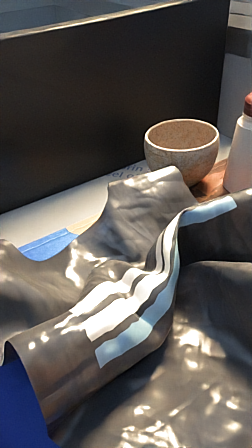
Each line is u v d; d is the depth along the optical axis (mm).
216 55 489
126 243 353
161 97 474
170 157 398
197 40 460
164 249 278
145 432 226
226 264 269
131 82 438
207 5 442
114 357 233
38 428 244
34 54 362
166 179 387
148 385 257
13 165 409
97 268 288
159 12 412
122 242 353
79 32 375
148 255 318
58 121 412
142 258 351
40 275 321
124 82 433
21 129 393
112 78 421
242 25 460
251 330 260
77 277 341
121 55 413
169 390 251
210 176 469
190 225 294
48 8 879
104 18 383
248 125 386
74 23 371
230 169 424
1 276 281
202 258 323
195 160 398
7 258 300
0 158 397
